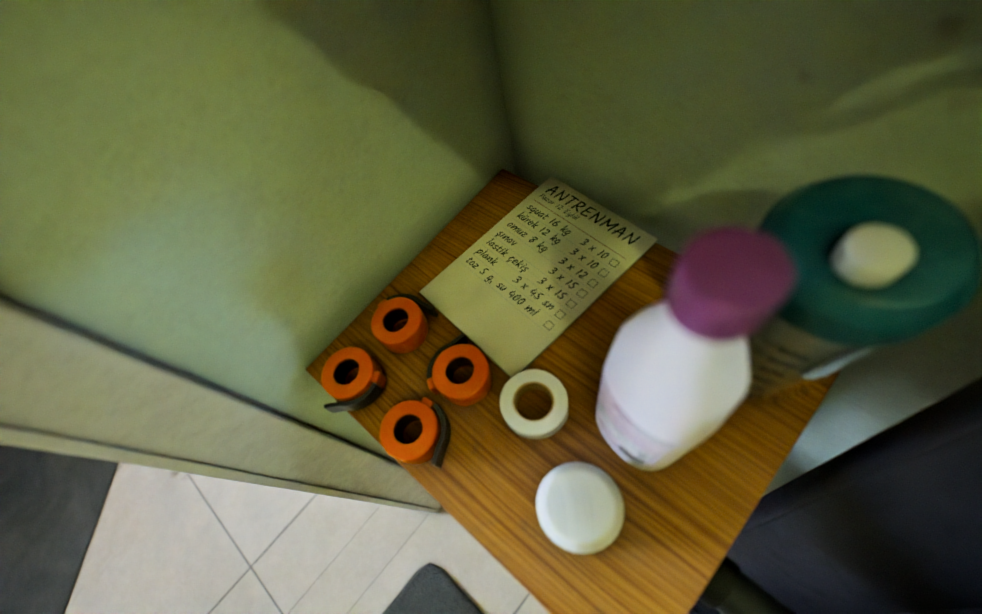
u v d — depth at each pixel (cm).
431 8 34.5
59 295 26.3
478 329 43.6
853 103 26.0
